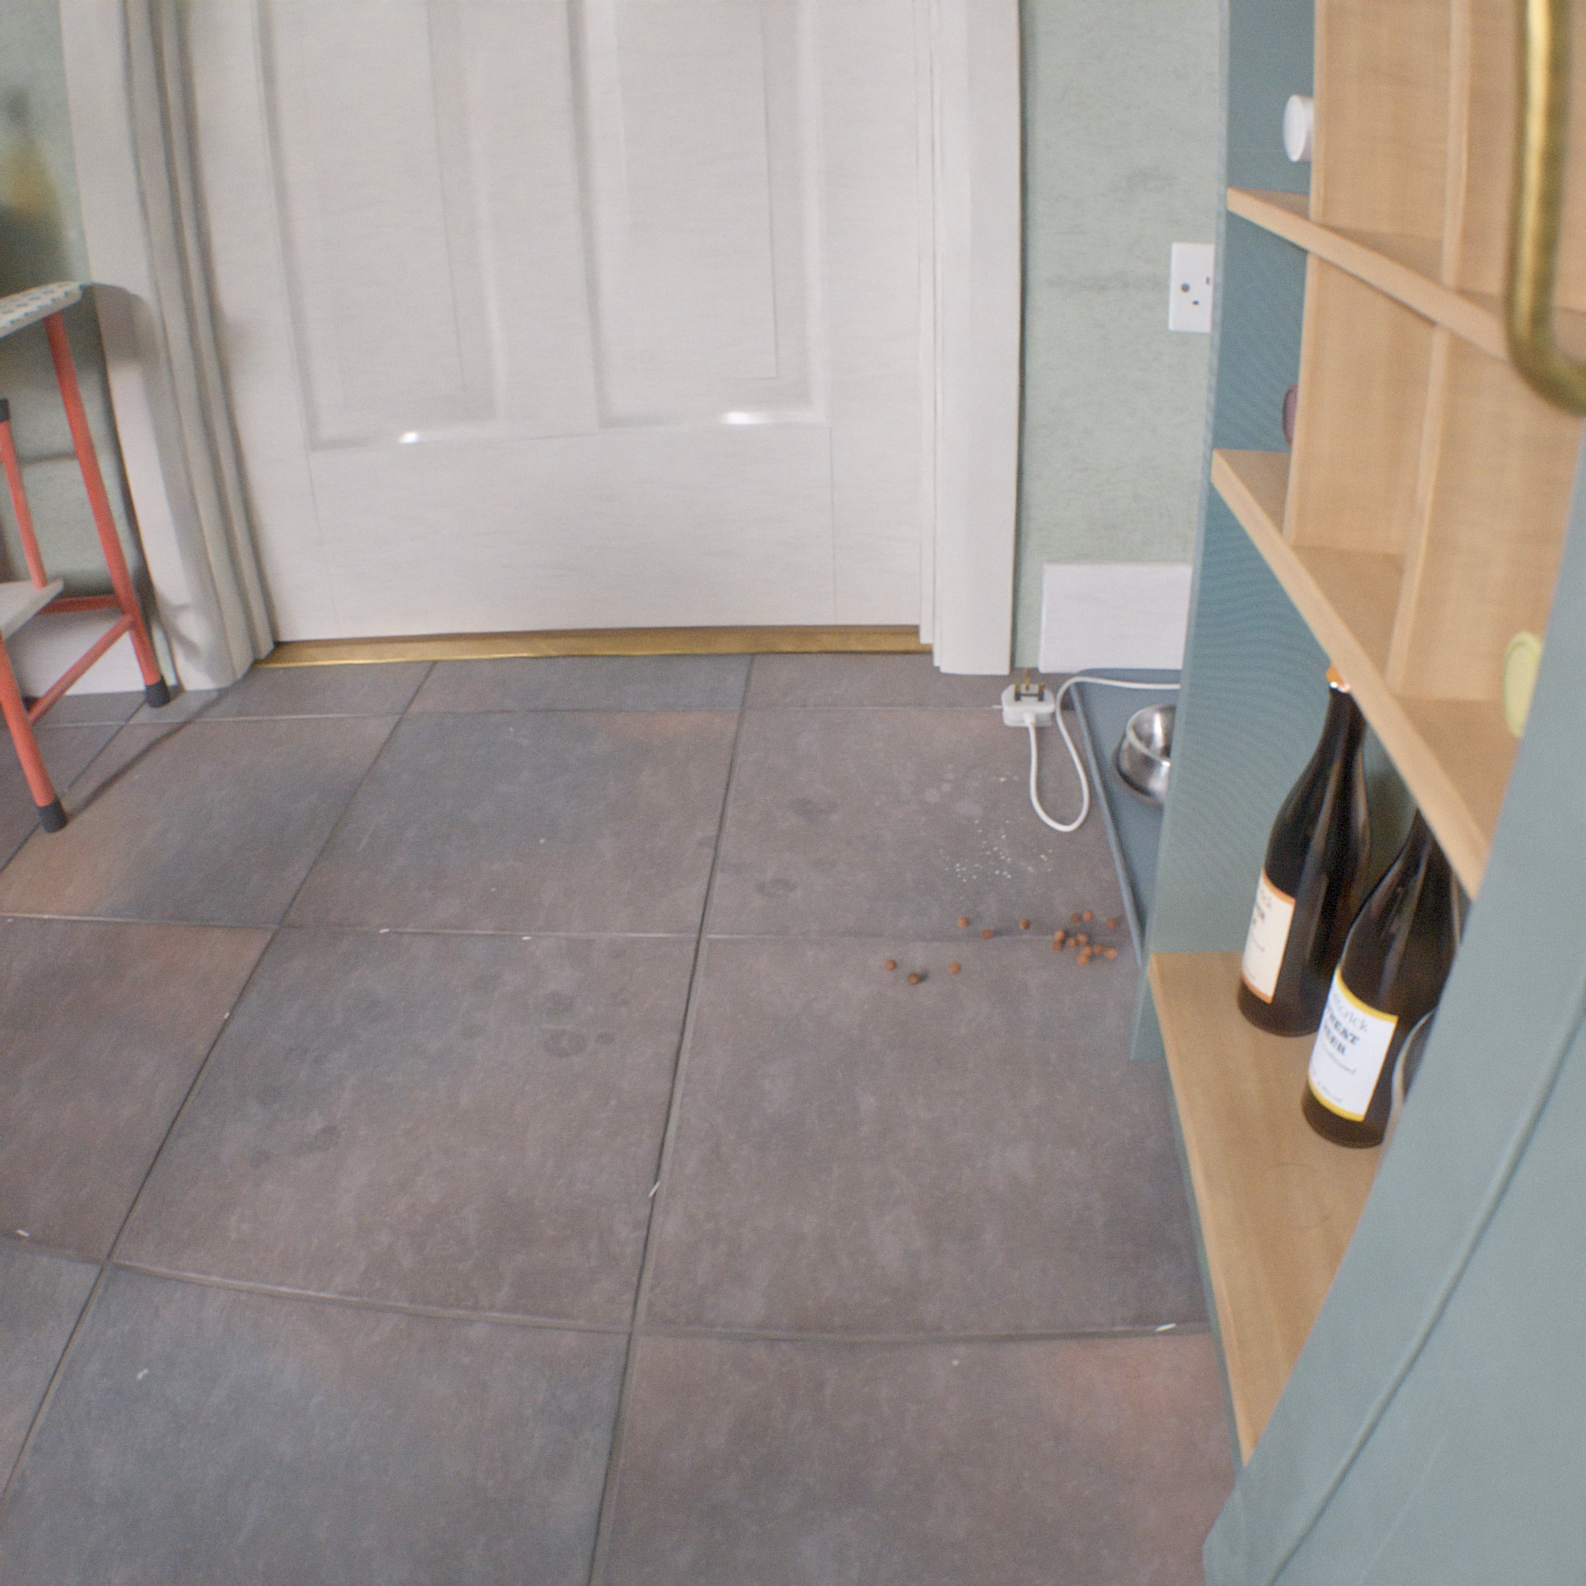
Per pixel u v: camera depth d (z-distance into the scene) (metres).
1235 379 0.591
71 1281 0.692
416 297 1.216
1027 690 1.224
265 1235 0.733
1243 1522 0.420
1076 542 1.240
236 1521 0.564
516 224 1.169
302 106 1.102
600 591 1.388
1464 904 0.755
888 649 1.352
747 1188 0.767
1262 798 0.722
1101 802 1.089
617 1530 0.574
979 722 1.226
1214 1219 0.609
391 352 1.249
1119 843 1.046
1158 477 1.195
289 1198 0.760
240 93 1.085
